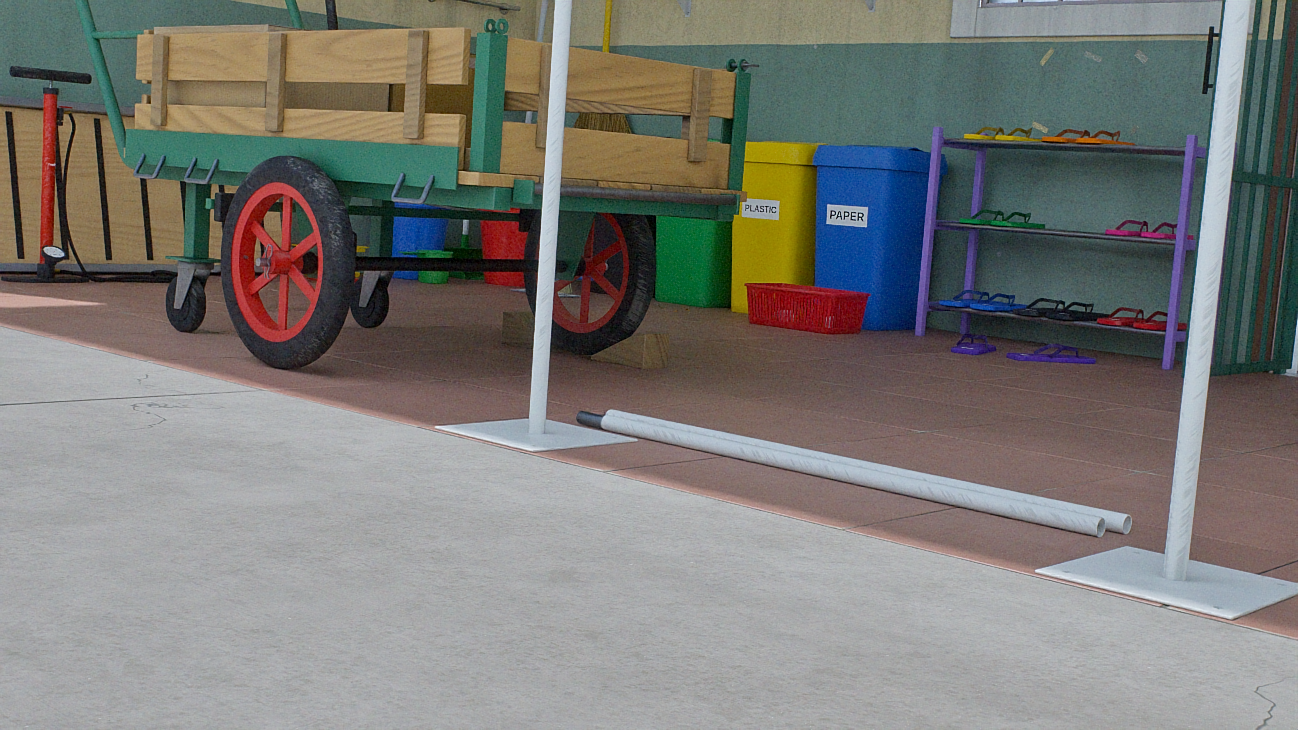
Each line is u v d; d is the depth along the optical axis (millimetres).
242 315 3024
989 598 1607
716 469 2237
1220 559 1873
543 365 2398
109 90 3560
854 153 4783
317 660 1255
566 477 2097
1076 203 4708
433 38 2717
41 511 1694
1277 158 4291
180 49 3259
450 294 5060
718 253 5251
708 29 5644
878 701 1251
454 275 5862
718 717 1186
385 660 1267
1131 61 4575
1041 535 1939
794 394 3140
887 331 4821
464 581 1528
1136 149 4278
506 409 2667
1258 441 2931
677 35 5744
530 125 2739
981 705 1259
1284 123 4275
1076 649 1441
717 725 1168
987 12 4863
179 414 2382
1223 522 2107
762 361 3712
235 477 1945
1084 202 4690
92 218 4860
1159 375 4049
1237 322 3999
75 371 2756
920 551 1802
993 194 4895
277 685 1188
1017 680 1333
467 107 3518
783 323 4667
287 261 2939
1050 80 4750
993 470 2396
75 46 4871
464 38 2667
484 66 2649
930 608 1551
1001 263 4885
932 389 3390
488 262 3315
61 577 1442
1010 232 4860
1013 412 3100
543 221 2376
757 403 2967
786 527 1880
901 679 1313
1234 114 1671
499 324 4167
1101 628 1521
